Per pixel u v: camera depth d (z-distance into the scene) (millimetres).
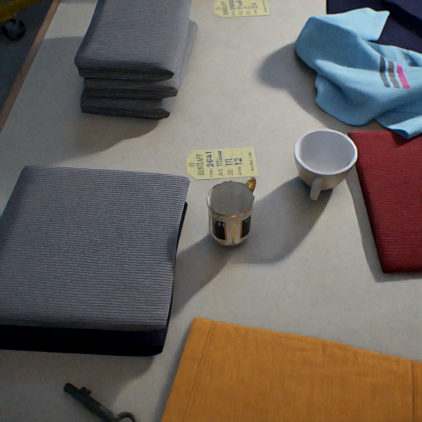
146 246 651
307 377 596
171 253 647
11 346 622
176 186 703
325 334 634
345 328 638
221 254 699
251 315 649
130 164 788
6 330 609
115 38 813
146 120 840
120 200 690
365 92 822
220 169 780
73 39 957
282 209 739
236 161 789
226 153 798
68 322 598
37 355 623
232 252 700
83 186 704
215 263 691
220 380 595
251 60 919
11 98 872
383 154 779
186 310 654
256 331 629
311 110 849
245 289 669
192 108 854
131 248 649
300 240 710
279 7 1006
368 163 769
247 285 673
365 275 679
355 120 824
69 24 982
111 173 717
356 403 579
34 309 605
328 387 589
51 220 675
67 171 720
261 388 589
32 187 706
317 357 609
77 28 975
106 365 616
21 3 2375
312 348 615
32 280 626
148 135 821
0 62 2363
